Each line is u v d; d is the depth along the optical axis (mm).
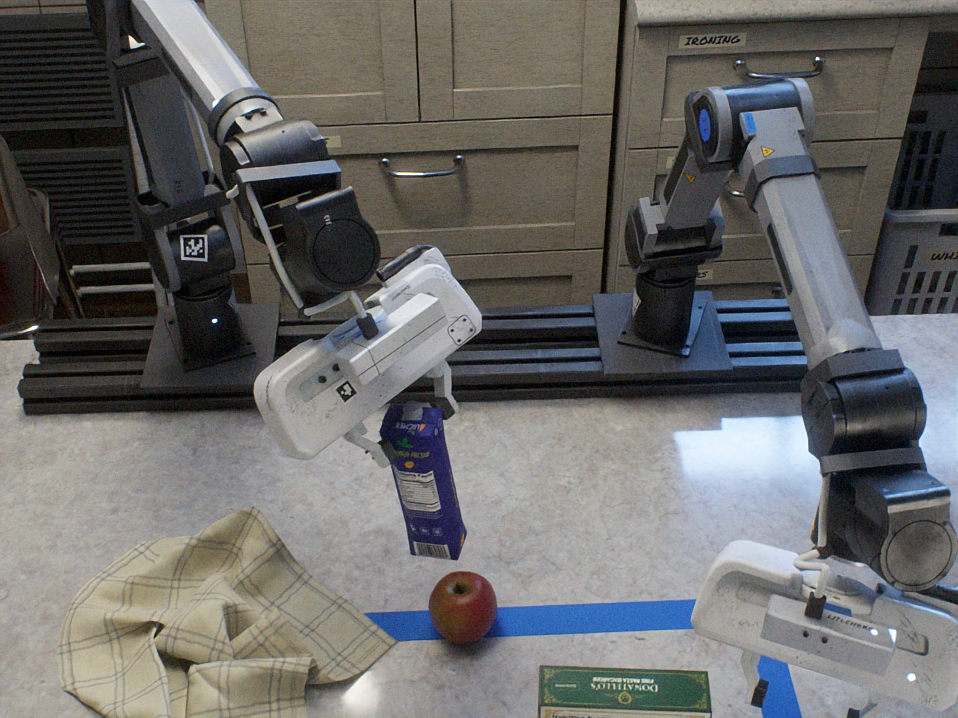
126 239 2616
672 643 1157
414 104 2125
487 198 2268
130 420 1380
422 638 1162
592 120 2169
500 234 2311
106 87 2463
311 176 999
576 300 2424
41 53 2424
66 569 1225
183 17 1081
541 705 958
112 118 2493
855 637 893
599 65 2101
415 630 1169
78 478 1316
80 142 2639
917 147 2675
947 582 1208
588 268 2376
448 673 1134
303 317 1002
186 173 1266
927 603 947
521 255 2346
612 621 1175
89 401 1379
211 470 1323
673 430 1364
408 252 1063
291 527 1264
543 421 1376
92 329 1441
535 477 1314
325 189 1009
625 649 1152
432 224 2296
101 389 1367
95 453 1343
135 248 2821
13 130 2492
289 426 995
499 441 1353
